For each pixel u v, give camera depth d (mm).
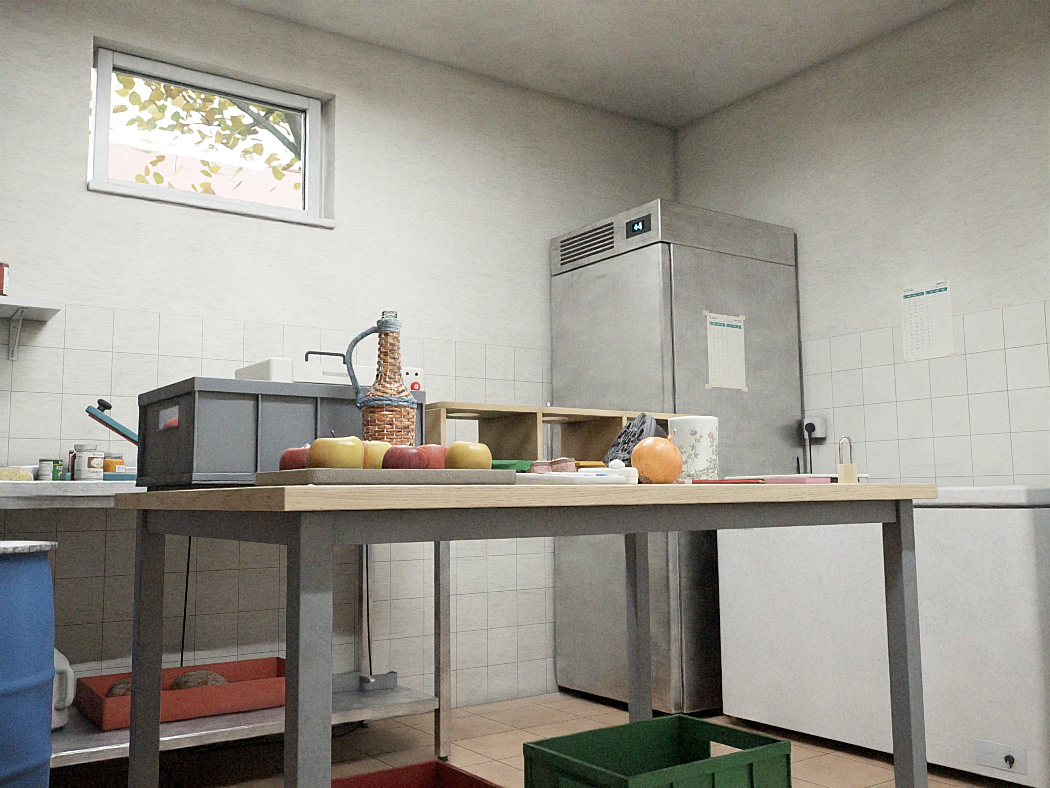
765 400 4009
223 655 3382
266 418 1503
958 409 3580
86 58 3311
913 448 3723
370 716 2972
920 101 3778
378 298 3869
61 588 3108
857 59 4032
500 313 4205
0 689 1978
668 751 1991
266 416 1504
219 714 2890
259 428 1488
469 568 3991
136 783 1579
